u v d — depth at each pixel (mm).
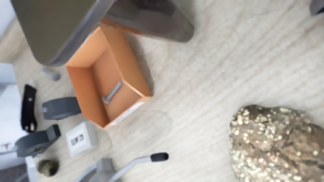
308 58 287
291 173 263
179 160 396
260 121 294
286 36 300
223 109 349
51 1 230
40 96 674
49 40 231
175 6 303
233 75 339
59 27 223
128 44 461
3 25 648
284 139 271
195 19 376
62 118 554
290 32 297
